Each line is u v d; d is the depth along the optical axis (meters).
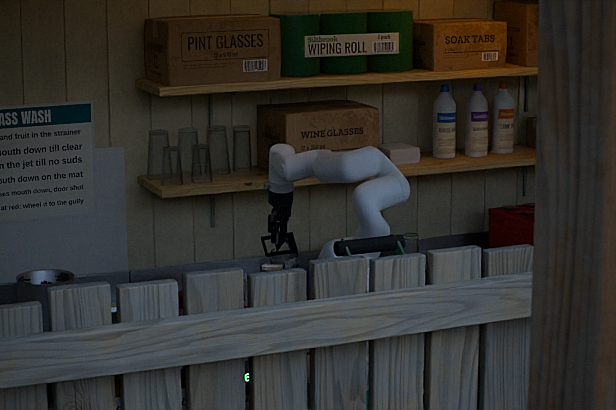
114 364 1.989
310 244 4.802
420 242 4.961
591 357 0.683
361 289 2.169
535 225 0.723
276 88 4.343
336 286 2.150
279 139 4.441
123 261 4.531
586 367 0.688
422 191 4.943
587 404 0.690
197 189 4.299
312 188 4.764
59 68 4.325
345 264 2.149
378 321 2.155
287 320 2.090
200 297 2.061
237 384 2.113
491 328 2.284
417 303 2.177
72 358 1.961
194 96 4.527
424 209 4.961
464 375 2.280
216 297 2.071
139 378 2.045
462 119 4.955
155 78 4.319
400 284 2.196
